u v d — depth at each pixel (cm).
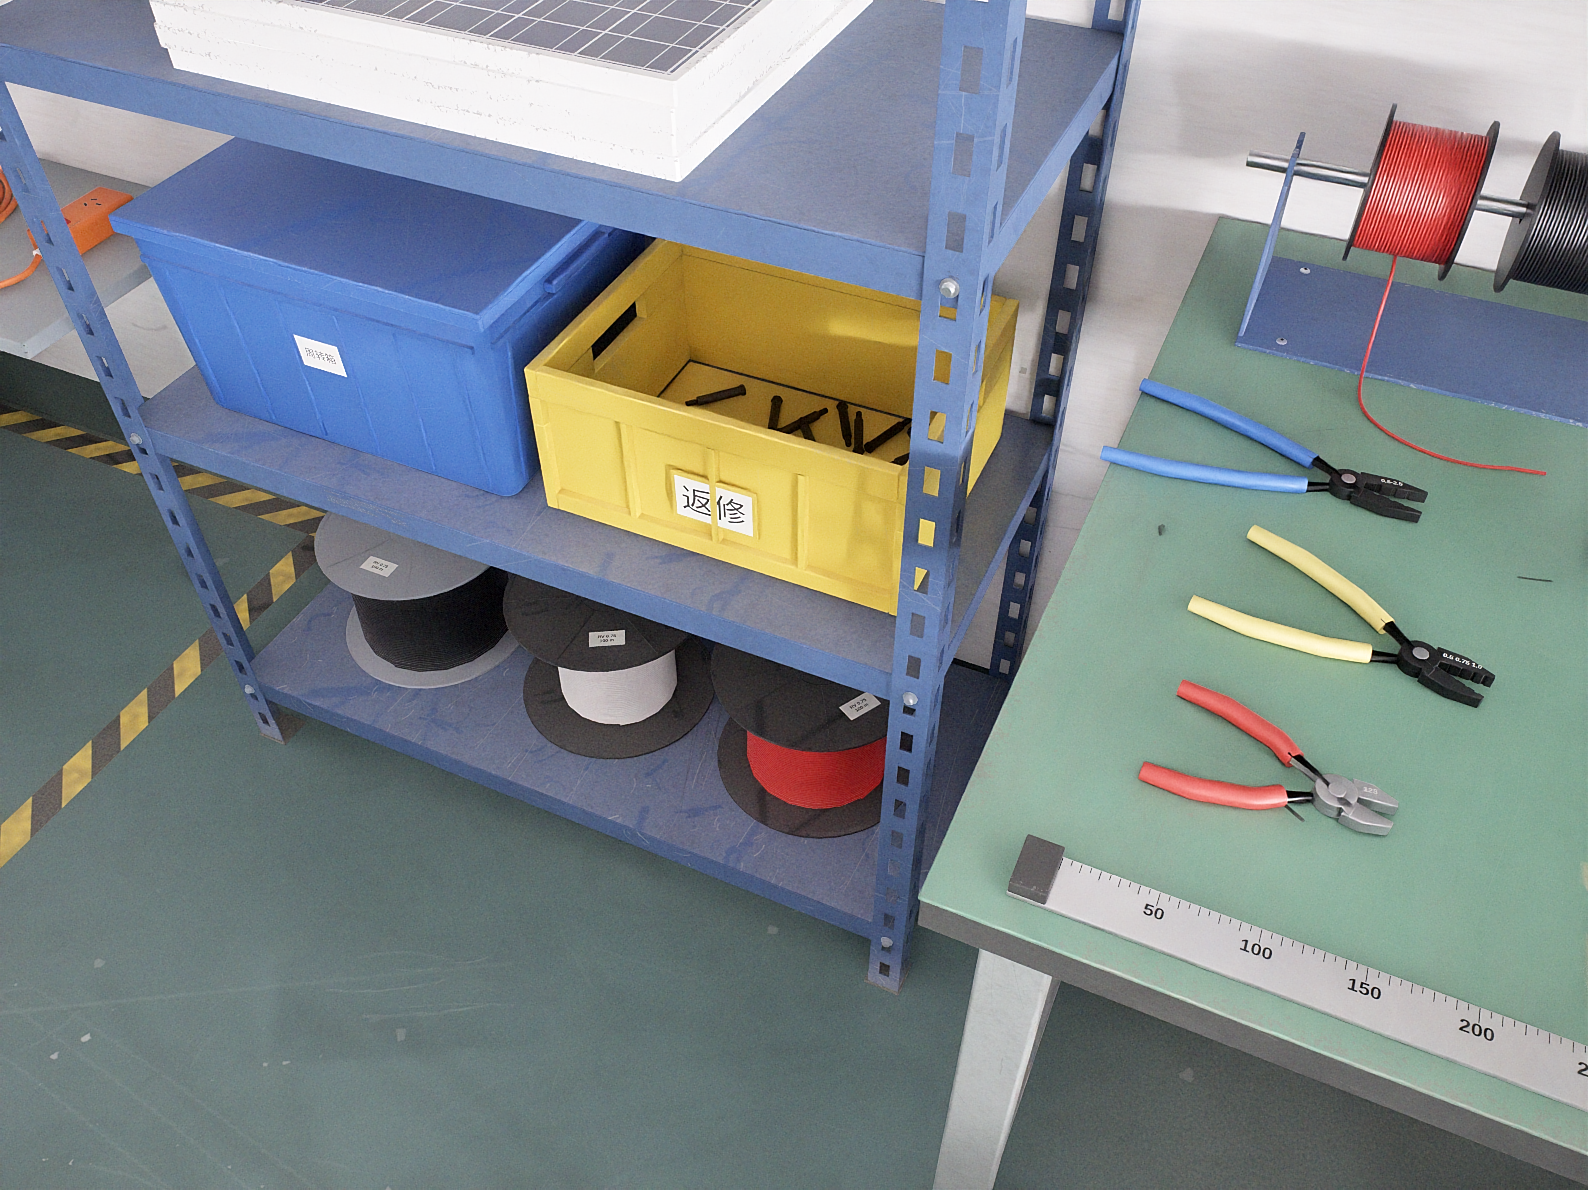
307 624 170.3
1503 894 65.5
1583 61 94.8
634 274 124.0
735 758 154.2
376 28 91.6
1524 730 72.8
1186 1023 63.0
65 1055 141.5
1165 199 114.8
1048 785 70.3
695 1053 141.4
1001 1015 75.7
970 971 148.1
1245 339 99.2
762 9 92.6
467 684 162.9
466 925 152.5
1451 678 74.3
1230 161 110.2
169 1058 141.2
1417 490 85.8
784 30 97.1
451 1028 143.5
